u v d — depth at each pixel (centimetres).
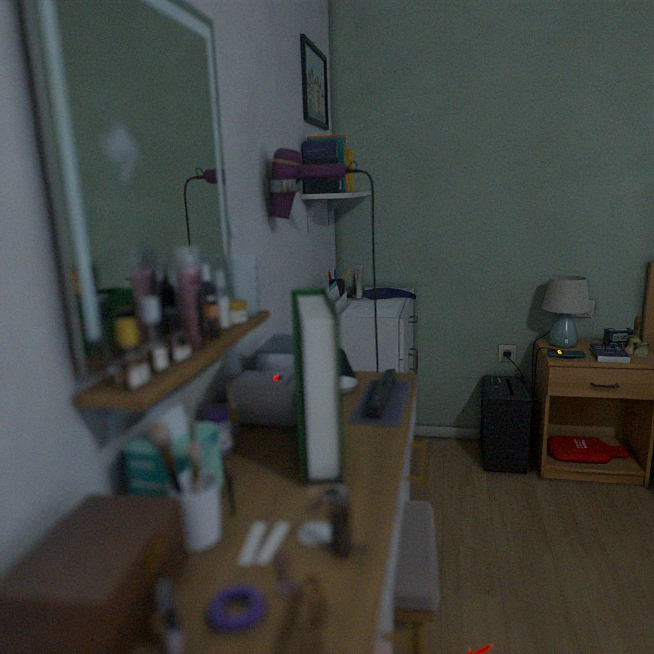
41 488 76.7
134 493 93.8
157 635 67.9
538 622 165.5
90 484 87.3
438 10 241.0
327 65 250.2
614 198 245.2
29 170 73.3
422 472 119.4
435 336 277.3
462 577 185.5
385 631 82.7
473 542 203.4
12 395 71.2
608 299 256.2
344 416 131.0
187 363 96.0
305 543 84.5
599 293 256.3
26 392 73.6
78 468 84.4
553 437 257.9
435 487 241.3
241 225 149.3
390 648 91.7
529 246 257.5
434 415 287.8
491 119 247.4
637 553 194.4
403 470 114.3
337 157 204.3
